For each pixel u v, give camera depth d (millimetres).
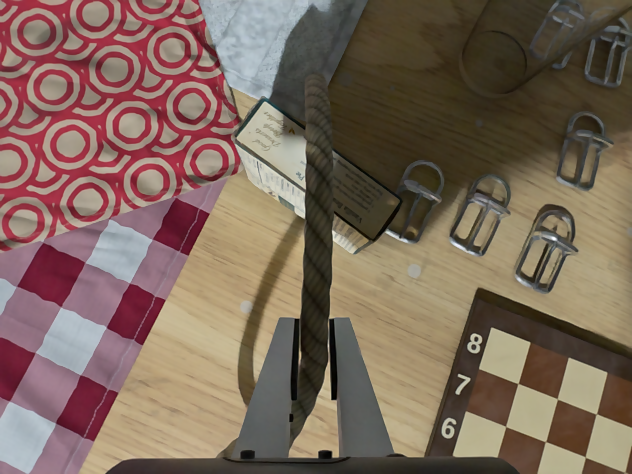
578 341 349
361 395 137
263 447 119
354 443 121
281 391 138
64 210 336
